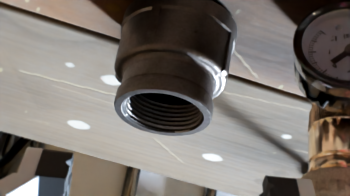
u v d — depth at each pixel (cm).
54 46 35.7
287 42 32.6
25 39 35.6
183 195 123.6
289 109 37.7
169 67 28.9
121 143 44.1
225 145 42.4
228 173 45.7
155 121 31.4
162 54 29.2
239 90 36.8
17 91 40.3
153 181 122.1
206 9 30.1
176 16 29.7
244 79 36.2
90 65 36.8
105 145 44.7
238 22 31.8
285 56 33.5
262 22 31.5
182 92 28.3
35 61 37.2
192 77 29.0
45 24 34.2
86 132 43.5
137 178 118.3
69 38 34.9
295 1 30.0
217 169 45.4
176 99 32.3
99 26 33.6
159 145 43.6
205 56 29.2
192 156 44.3
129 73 29.6
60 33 34.6
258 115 38.7
